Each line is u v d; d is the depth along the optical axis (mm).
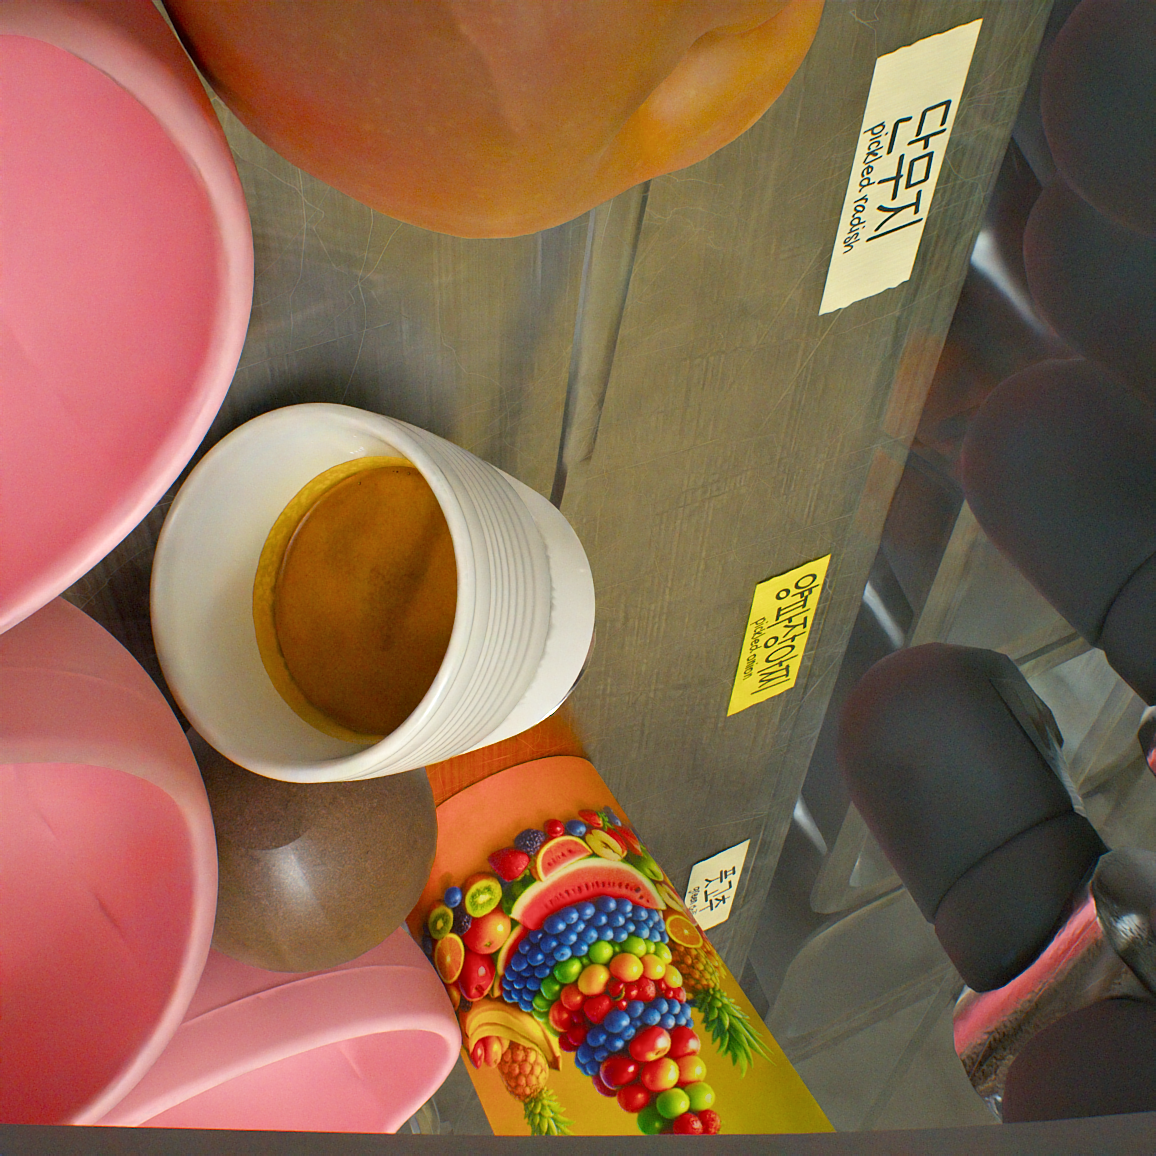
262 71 205
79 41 190
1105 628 136
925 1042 1095
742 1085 489
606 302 359
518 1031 501
